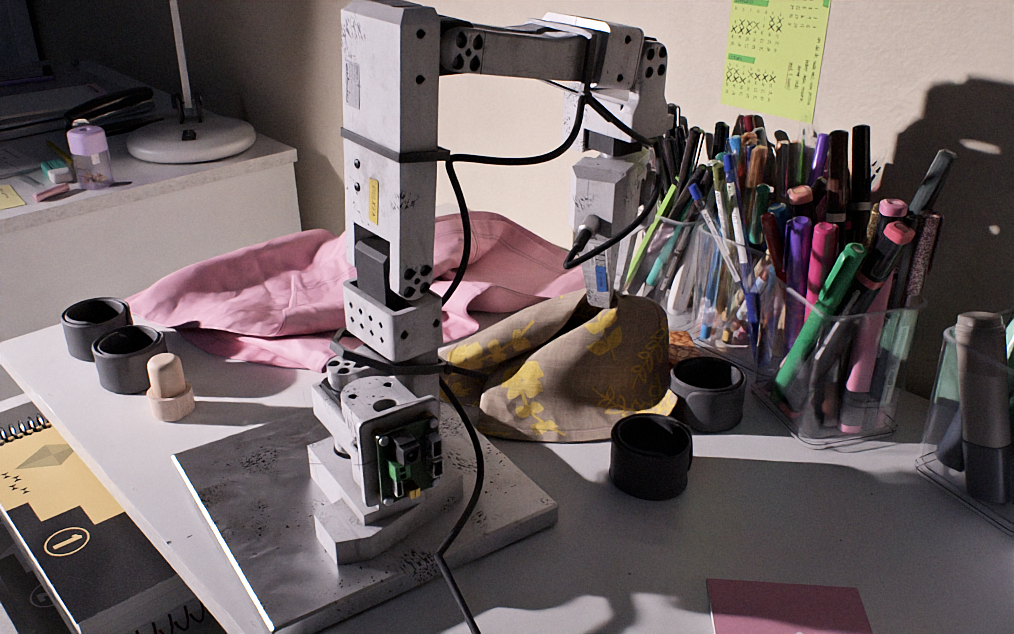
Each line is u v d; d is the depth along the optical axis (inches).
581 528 20.67
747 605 18.41
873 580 19.22
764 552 19.96
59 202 38.84
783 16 25.11
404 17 16.80
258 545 19.47
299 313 27.57
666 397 24.30
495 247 33.49
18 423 26.75
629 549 20.07
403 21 16.75
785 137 26.22
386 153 17.93
